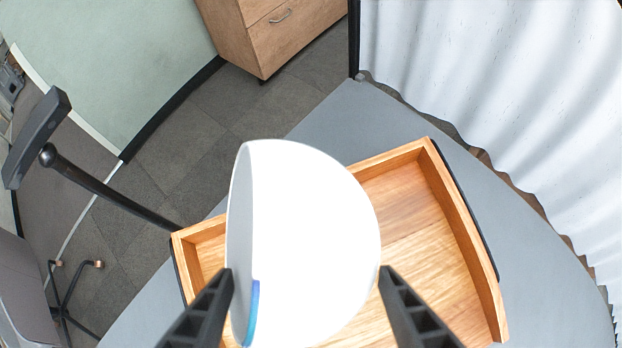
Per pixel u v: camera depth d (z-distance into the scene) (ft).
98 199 4.993
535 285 1.553
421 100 2.060
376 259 0.370
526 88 1.281
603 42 0.517
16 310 1.545
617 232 0.954
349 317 0.350
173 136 5.291
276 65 5.127
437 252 1.046
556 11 0.717
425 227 1.090
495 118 1.648
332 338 0.973
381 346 0.939
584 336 1.183
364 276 0.339
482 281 0.900
